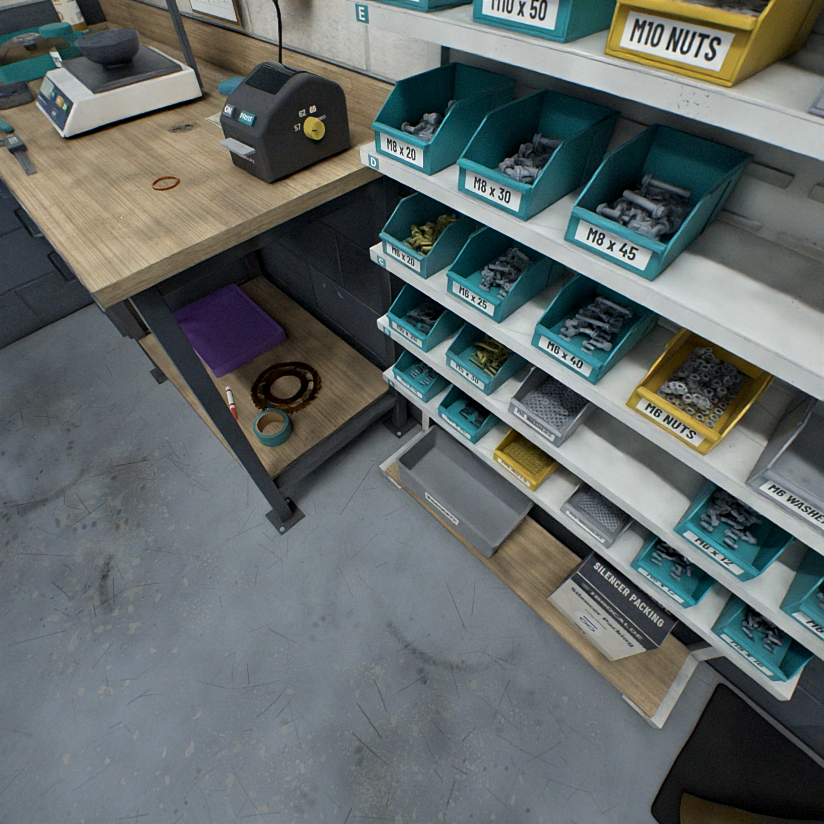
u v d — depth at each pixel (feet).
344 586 3.968
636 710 3.359
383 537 4.236
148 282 1.934
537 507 4.149
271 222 2.199
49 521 4.351
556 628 3.561
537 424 2.290
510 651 3.639
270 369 4.640
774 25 0.933
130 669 3.571
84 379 5.478
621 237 1.379
